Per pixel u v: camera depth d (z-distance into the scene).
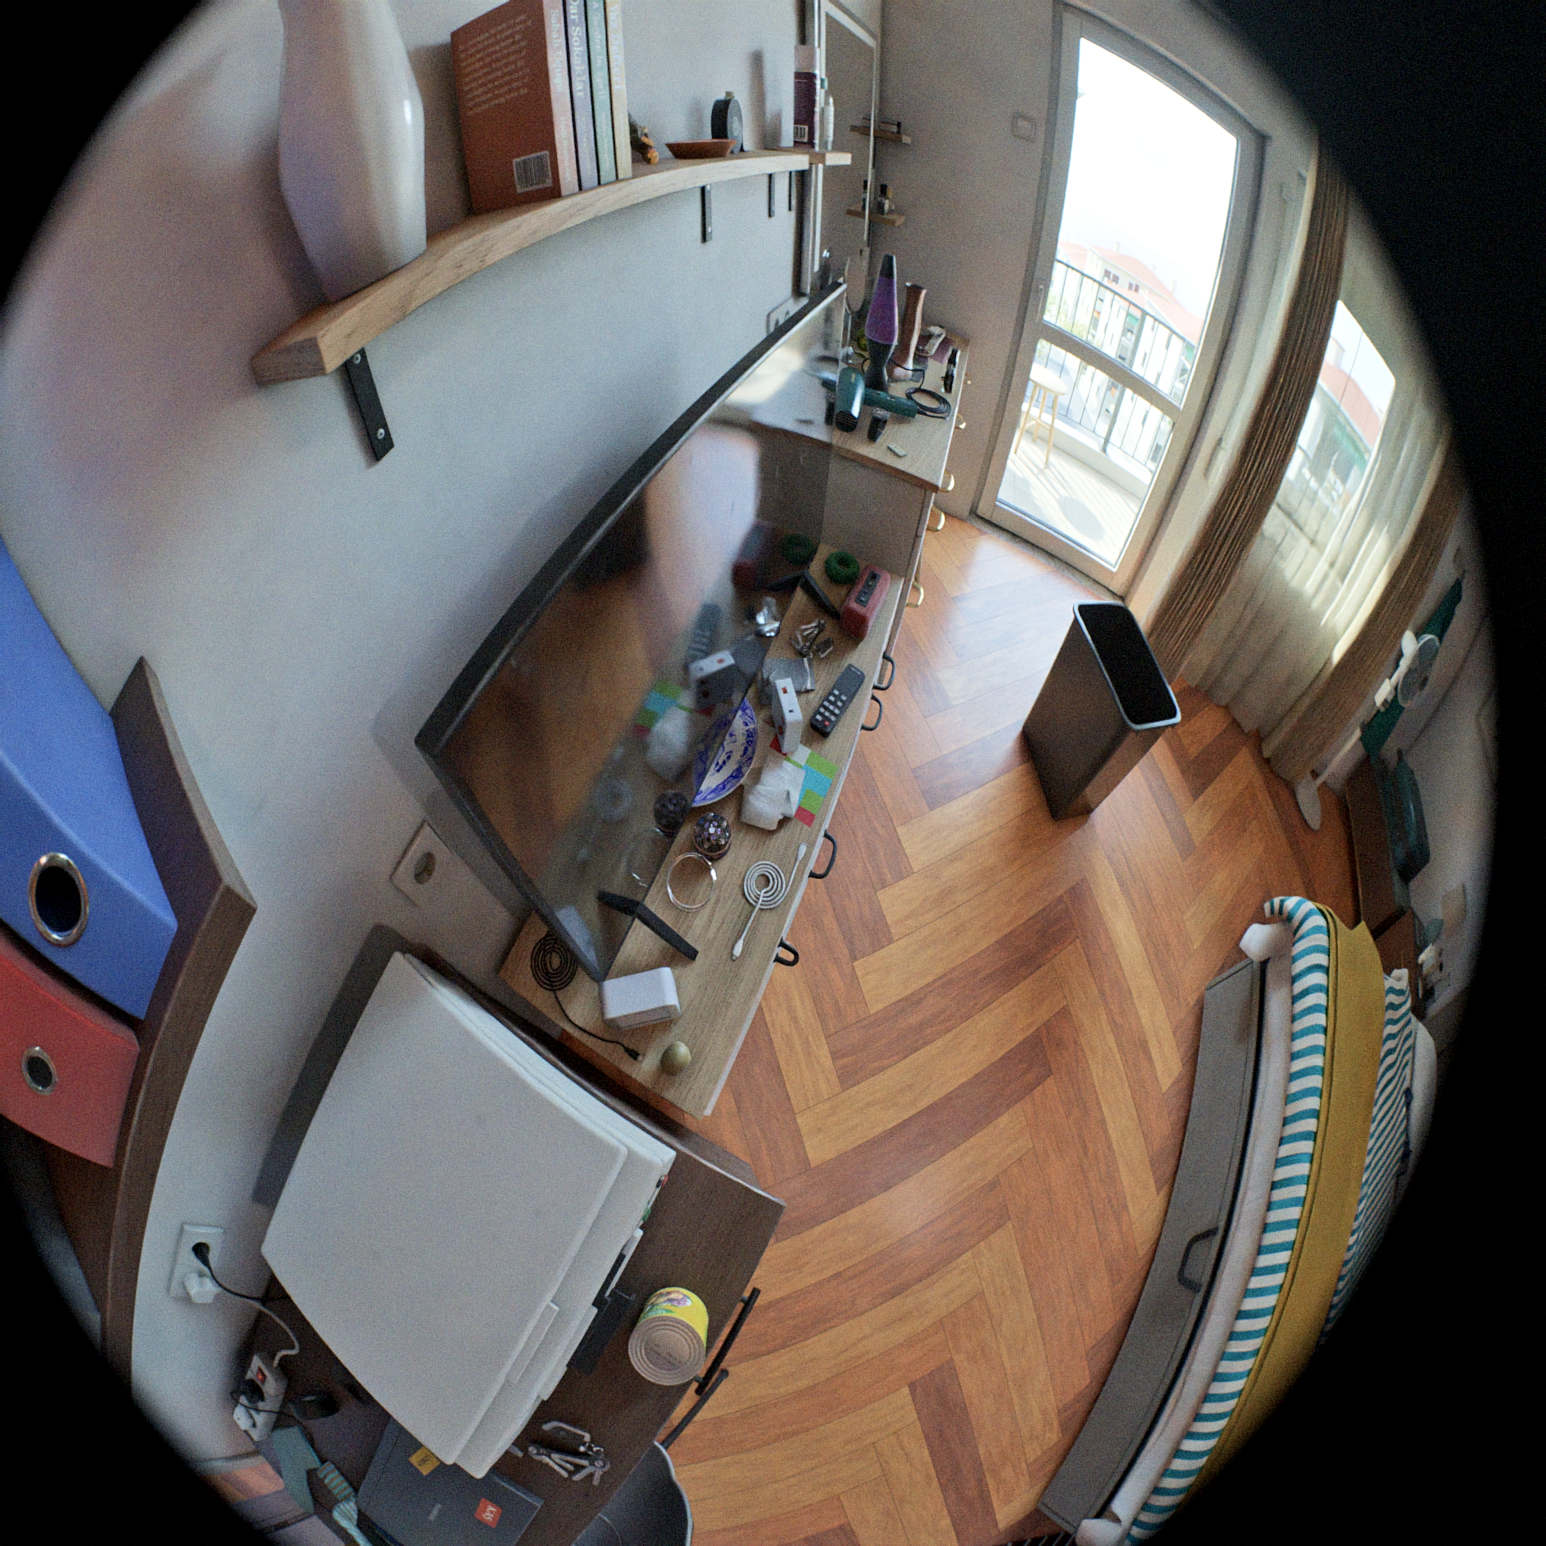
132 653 0.205
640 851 0.752
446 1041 0.427
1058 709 1.421
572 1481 0.276
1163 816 1.463
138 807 0.151
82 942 0.073
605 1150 0.386
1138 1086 1.039
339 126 0.130
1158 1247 0.715
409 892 0.602
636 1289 0.438
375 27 0.096
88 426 0.108
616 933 0.765
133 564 0.188
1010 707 1.717
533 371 0.529
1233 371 0.944
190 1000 0.120
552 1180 0.370
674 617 0.608
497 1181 0.366
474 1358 0.270
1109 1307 0.696
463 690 0.343
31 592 0.094
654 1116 0.874
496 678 0.357
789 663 1.136
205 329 0.177
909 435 1.195
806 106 0.633
